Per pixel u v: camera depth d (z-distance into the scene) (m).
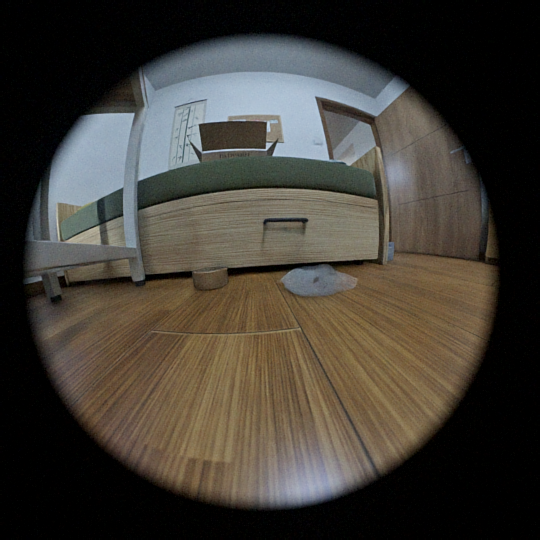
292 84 0.758
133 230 0.307
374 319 0.122
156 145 0.871
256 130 0.373
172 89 0.667
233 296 0.241
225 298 0.232
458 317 0.069
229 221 0.373
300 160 0.335
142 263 0.361
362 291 0.209
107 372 0.057
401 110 0.505
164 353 0.094
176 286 0.326
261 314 0.170
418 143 0.547
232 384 0.072
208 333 0.130
